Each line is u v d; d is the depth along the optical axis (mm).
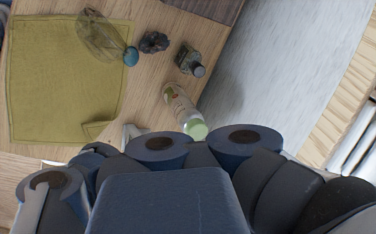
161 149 80
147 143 84
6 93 487
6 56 453
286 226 55
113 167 74
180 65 535
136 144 85
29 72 486
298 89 420
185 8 443
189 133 476
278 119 447
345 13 353
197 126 473
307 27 420
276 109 455
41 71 491
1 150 544
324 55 383
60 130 571
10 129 527
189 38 561
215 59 606
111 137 624
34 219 66
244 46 563
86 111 570
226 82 597
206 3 449
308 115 394
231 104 567
